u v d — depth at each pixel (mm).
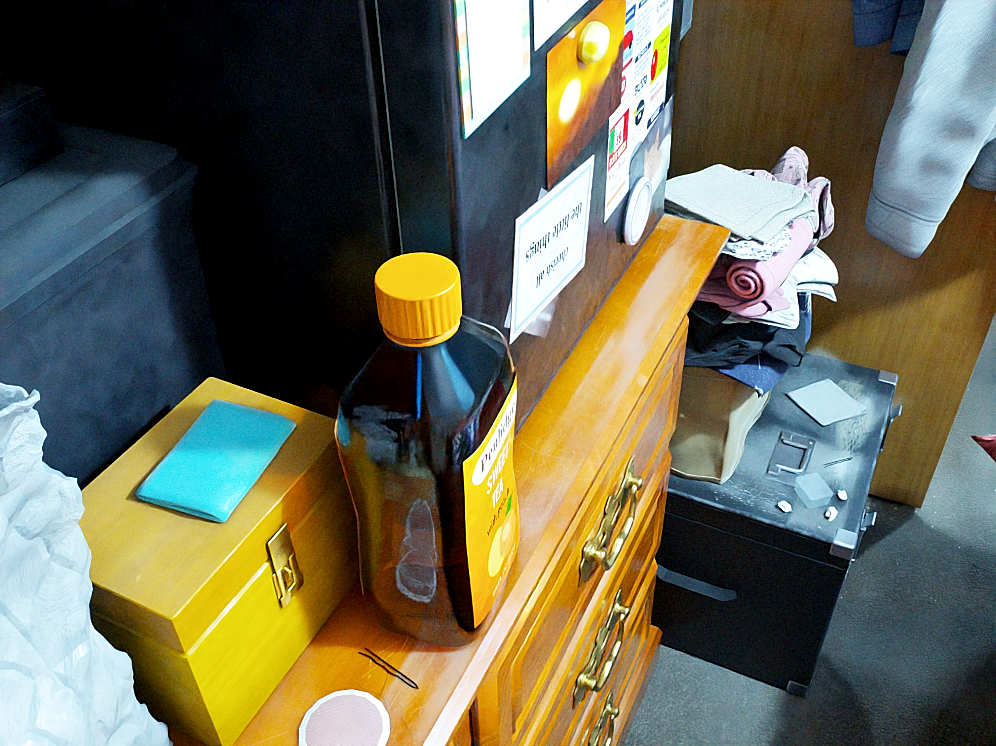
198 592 510
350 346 675
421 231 581
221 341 740
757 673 1494
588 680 1012
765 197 1112
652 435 1024
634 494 943
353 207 594
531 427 796
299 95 560
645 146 878
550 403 818
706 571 1406
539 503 731
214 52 570
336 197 596
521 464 763
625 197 867
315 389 723
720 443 1298
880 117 1371
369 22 514
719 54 1420
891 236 1269
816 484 1341
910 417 1645
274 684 612
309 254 637
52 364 562
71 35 615
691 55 1439
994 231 1395
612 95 753
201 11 556
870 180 1431
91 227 555
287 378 731
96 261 562
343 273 634
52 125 595
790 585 1345
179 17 566
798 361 1217
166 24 573
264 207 630
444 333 520
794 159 1231
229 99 587
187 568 521
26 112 576
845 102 1380
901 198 1229
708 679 1510
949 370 1559
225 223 656
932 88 1140
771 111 1436
